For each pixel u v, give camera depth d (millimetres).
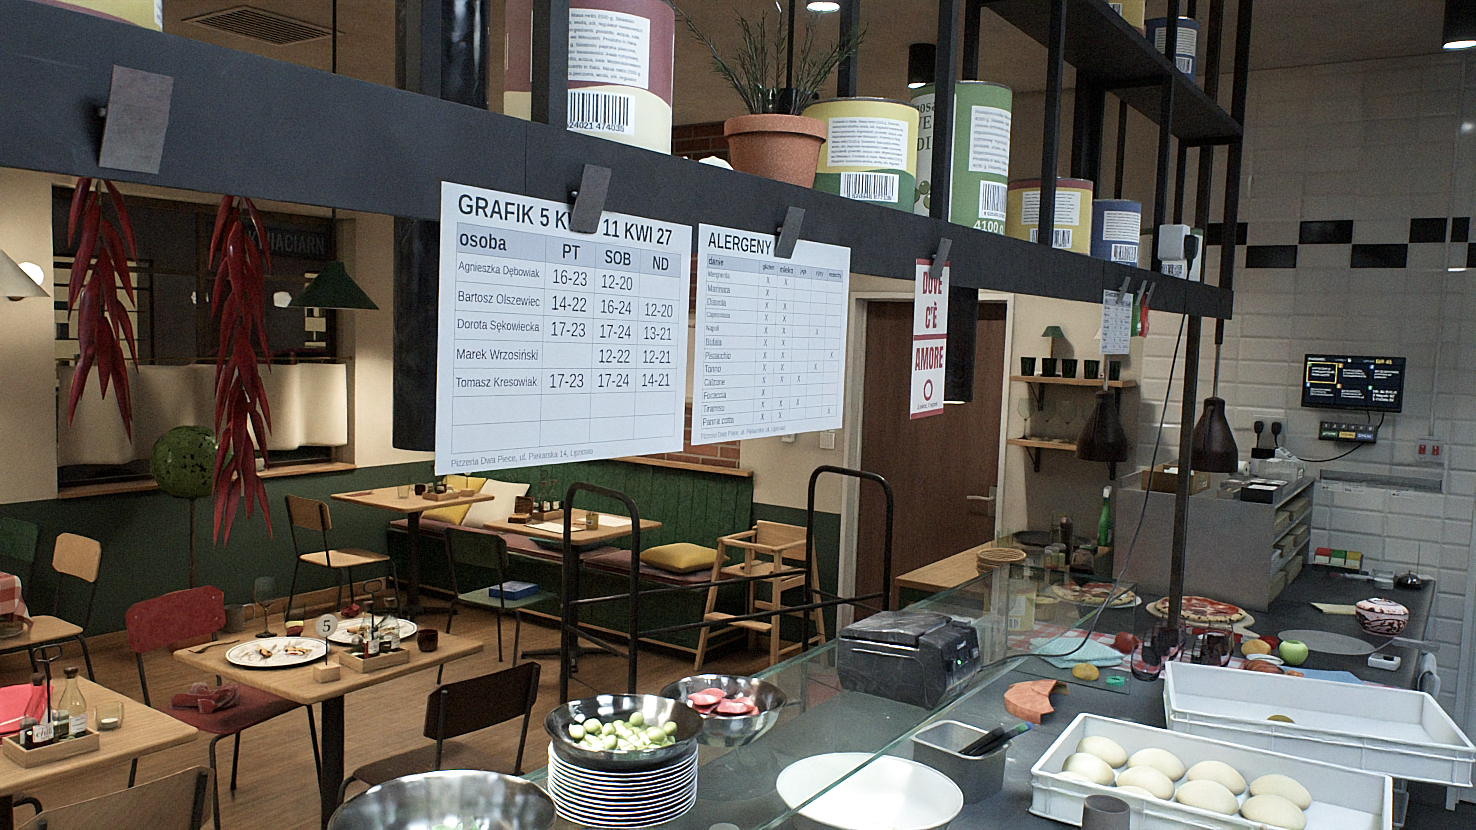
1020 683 2812
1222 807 2109
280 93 671
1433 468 4415
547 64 865
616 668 5885
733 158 1297
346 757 4584
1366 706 2718
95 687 3158
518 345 852
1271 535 3782
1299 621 3699
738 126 1268
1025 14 2023
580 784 1377
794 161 1268
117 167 595
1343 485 4599
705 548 6222
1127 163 5023
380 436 7273
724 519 6373
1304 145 4615
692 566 6036
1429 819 4335
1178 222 3242
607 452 949
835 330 1264
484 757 3512
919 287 1439
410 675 5657
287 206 6588
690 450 6520
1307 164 4612
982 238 1603
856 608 6065
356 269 7021
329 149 702
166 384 6081
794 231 1153
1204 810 1963
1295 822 2051
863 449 5989
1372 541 4550
